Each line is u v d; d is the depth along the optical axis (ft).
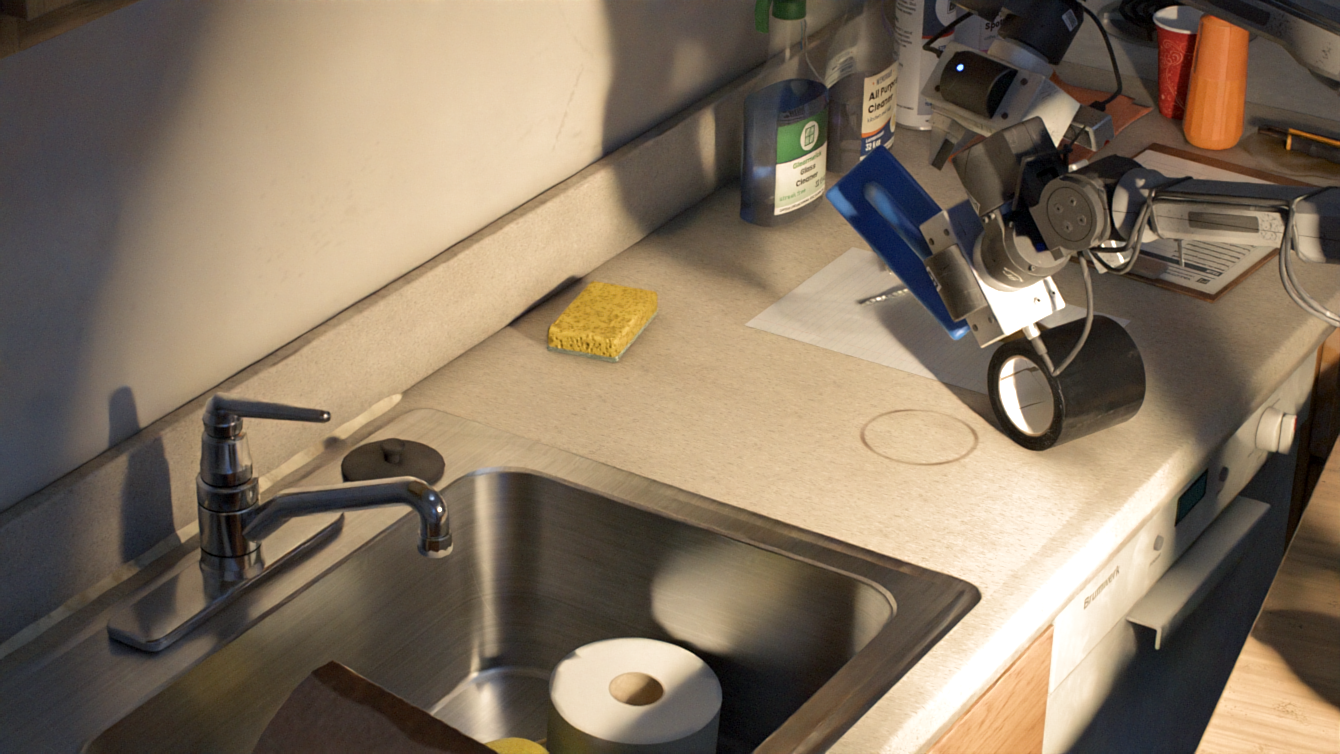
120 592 7.322
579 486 7.818
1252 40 10.918
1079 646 7.927
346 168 7.879
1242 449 8.743
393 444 7.844
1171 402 8.278
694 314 8.780
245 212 7.545
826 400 8.279
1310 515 7.929
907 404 8.260
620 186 9.052
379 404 8.202
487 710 7.953
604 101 8.958
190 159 7.291
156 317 7.344
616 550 7.815
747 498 7.768
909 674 7.000
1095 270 9.076
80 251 7.023
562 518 7.885
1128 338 7.984
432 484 7.812
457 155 8.332
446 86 8.188
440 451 7.978
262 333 7.752
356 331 8.014
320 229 7.852
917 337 8.642
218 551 7.259
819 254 9.174
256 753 6.569
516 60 8.465
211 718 7.116
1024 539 7.581
